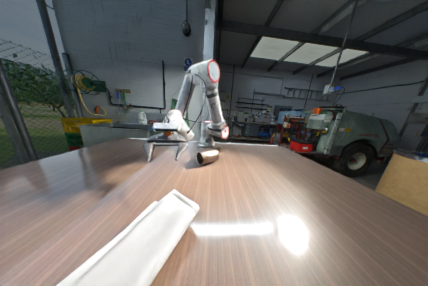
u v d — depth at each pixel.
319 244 0.251
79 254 0.203
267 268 0.204
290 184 0.473
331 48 2.793
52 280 0.171
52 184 0.367
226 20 2.027
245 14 2.004
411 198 0.927
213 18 1.416
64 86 1.600
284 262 0.214
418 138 2.718
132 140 0.918
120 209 0.297
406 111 2.912
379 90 3.417
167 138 0.399
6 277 0.170
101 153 0.628
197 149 0.824
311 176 0.556
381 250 0.249
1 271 0.176
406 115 2.908
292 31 2.145
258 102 4.457
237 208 0.330
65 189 0.350
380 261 0.228
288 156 0.828
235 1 1.789
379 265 0.221
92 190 0.355
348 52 2.889
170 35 1.586
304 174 0.571
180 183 0.423
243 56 3.429
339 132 1.878
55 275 0.176
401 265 0.224
